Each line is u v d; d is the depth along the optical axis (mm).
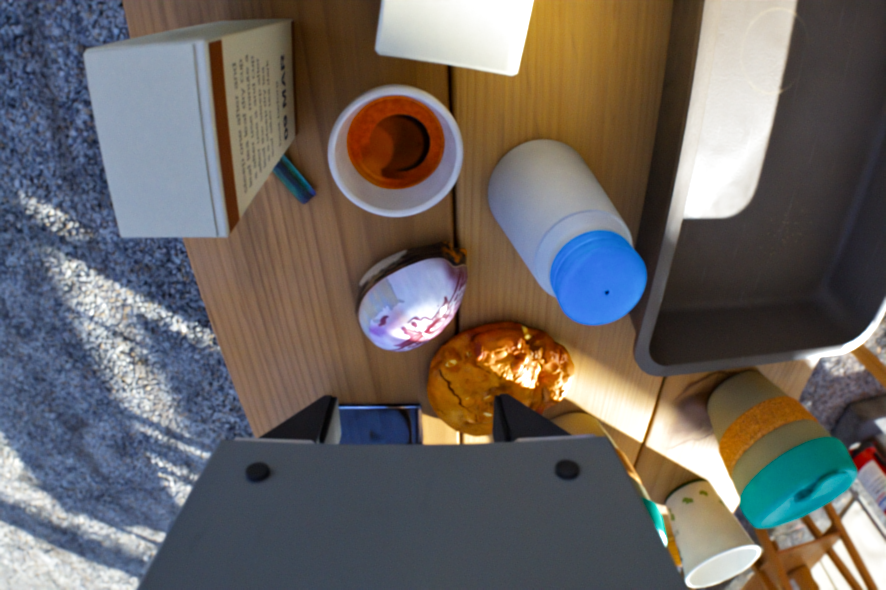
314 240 292
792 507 314
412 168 245
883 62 240
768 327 315
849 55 239
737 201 290
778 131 265
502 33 124
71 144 1051
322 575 86
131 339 1381
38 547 2104
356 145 236
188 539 91
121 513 1885
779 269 322
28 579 2332
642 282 190
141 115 128
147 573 82
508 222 246
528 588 83
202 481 109
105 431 1598
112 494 1814
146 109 127
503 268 311
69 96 993
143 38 137
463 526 99
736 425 341
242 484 110
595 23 234
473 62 128
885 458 1661
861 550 1952
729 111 258
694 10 201
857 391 1769
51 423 1563
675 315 328
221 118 138
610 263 184
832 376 1690
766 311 329
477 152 270
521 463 119
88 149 1063
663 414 399
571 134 267
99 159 1080
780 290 332
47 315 1306
